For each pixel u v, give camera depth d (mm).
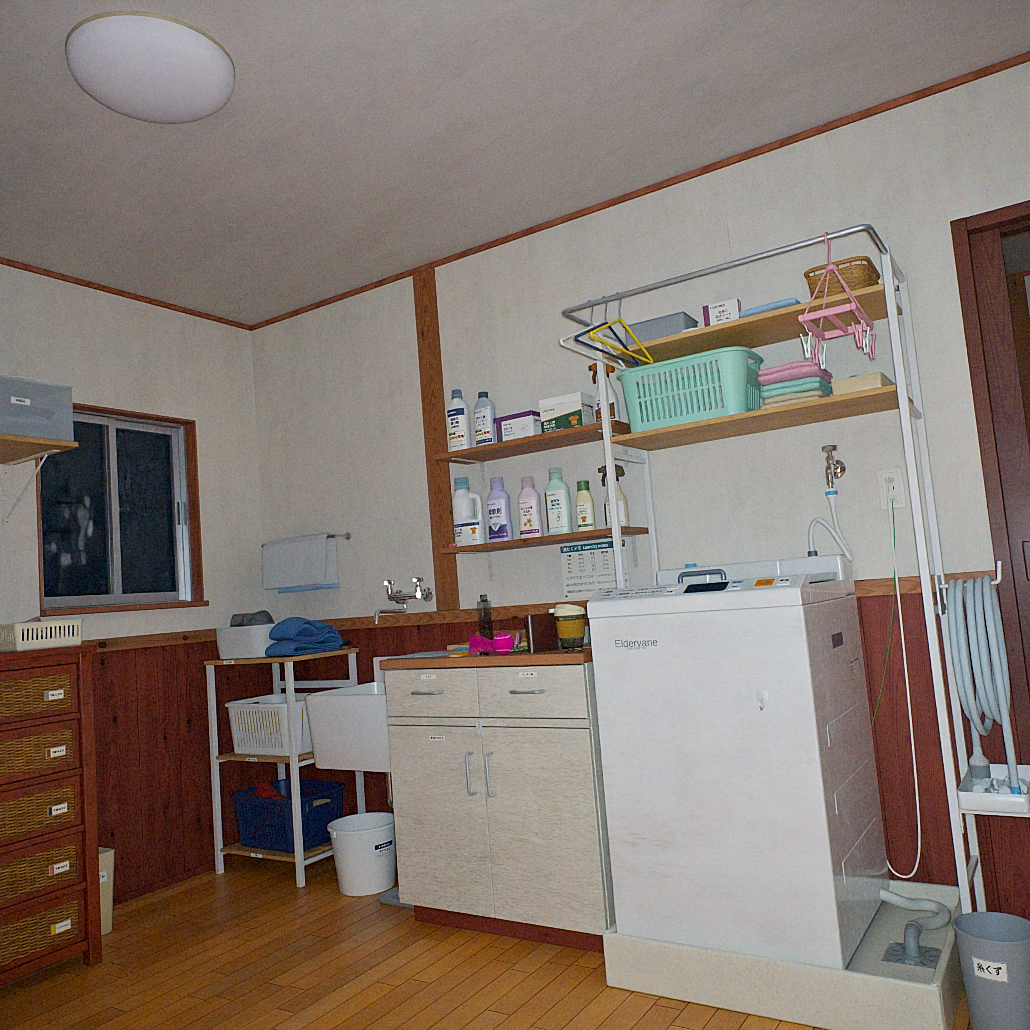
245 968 2545
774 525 2727
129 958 2695
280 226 3077
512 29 2110
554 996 2211
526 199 3021
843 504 2616
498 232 3276
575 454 3126
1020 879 2329
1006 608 2361
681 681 2181
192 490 3754
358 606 3677
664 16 2107
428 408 3489
